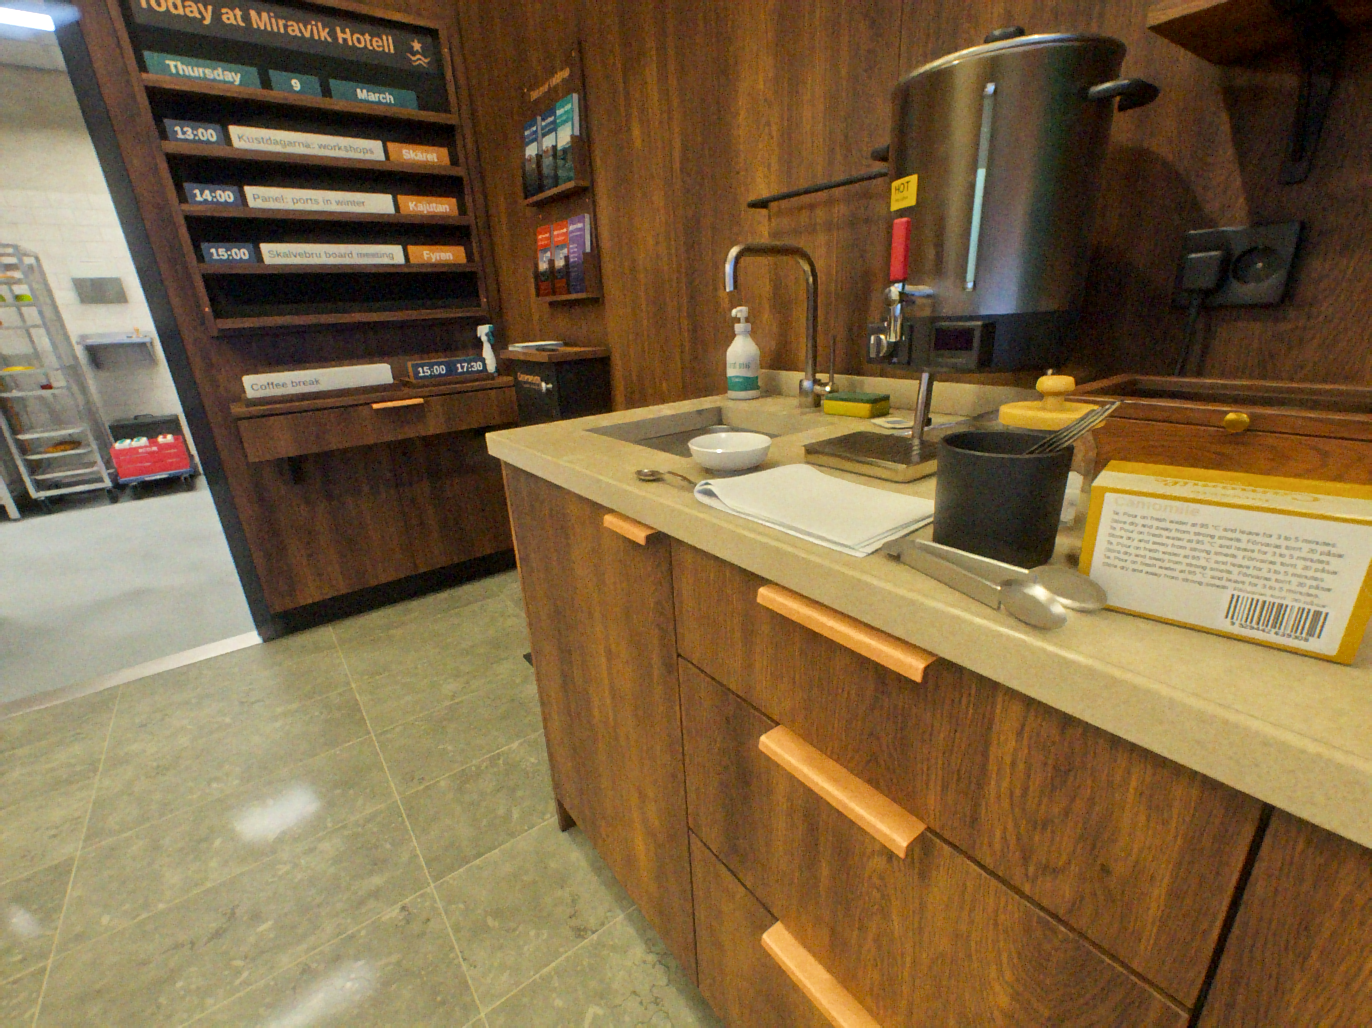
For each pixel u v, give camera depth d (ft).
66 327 13.634
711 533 1.883
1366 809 0.819
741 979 2.611
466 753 5.247
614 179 5.268
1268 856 0.971
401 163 6.777
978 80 1.980
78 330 13.894
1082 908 1.251
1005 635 1.176
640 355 5.611
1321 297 2.114
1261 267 2.207
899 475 2.095
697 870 2.701
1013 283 2.133
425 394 6.890
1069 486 1.662
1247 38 1.944
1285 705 0.931
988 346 2.190
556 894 3.936
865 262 3.501
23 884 4.225
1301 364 2.192
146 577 9.397
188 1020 3.338
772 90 3.729
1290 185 2.109
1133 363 2.591
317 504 7.262
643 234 5.127
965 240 2.137
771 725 1.976
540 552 3.333
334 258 6.658
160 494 14.161
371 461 7.502
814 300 3.488
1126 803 1.128
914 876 1.618
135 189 5.721
